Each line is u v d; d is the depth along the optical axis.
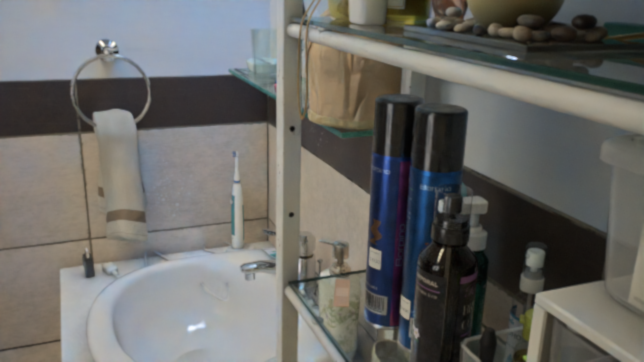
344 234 1.163
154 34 1.392
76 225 1.444
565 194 0.639
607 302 0.367
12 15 1.279
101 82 1.372
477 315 0.618
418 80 0.813
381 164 0.661
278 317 0.855
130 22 1.366
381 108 0.646
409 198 0.634
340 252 1.014
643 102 0.293
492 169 0.746
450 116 0.588
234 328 1.348
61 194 1.411
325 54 0.830
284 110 0.755
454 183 0.612
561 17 0.622
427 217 0.620
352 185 1.108
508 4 0.463
